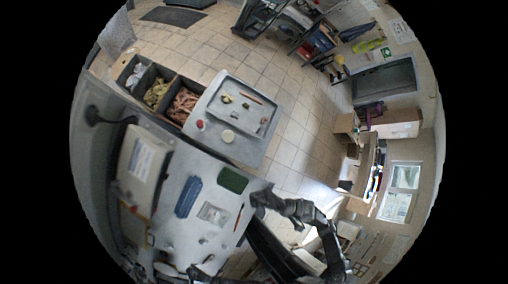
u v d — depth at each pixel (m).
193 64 1.100
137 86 0.552
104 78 0.456
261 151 0.577
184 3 0.781
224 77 0.484
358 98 2.280
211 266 0.327
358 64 1.408
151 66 0.592
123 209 0.192
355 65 1.477
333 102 2.034
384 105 1.658
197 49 1.107
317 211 0.336
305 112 1.683
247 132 0.518
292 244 1.569
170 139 0.330
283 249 0.536
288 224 1.524
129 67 0.498
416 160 0.904
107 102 0.114
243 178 0.393
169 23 0.867
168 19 0.837
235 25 1.132
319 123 1.803
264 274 1.035
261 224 0.860
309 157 1.682
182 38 1.007
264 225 0.852
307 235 1.714
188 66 1.077
